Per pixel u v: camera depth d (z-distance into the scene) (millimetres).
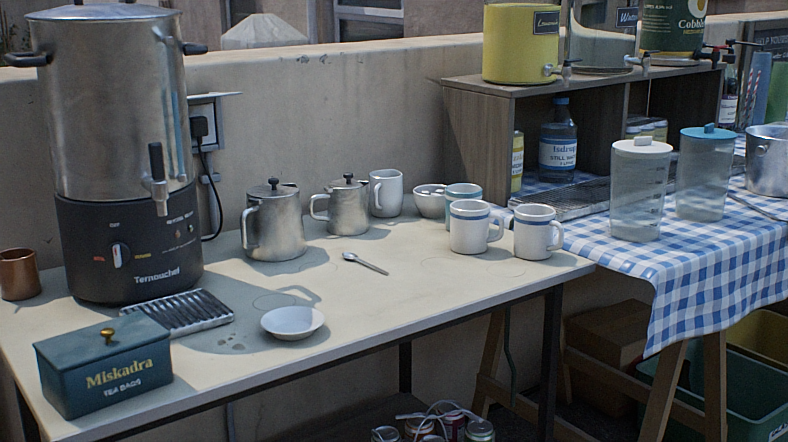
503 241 1623
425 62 1924
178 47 1272
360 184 1658
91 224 1257
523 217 1494
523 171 2117
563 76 1722
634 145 1557
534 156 2159
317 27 7315
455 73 1990
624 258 1494
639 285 2727
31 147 1438
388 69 1864
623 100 1964
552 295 1535
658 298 1453
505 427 2286
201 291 1342
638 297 2743
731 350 2307
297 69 1719
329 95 1784
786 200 1852
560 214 1686
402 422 1925
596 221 1709
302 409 1977
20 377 1098
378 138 1900
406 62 1890
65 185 1256
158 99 1238
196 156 1632
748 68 2747
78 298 1356
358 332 1227
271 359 1144
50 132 1243
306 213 1833
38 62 1178
